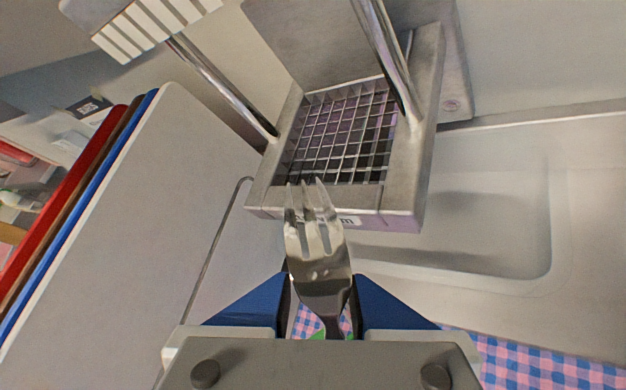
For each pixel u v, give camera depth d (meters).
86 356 0.280
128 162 0.311
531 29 0.250
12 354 0.239
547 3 0.230
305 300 0.118
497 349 0.316
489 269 0.356
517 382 0.295
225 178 0.413
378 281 0.421
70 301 0.271
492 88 0.313
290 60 0.261
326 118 0.278
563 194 0.351
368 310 0.103
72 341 0.272
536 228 0.350
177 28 0.128
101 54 0.448
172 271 0.350
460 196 0.416
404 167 0.193
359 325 0.100
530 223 0.355
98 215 0.289
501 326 0.324
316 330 0.434
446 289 0.370
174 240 0.352
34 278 0.278
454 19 0.241
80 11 0.134
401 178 0.190
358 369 0.062
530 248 0.343
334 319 0.118
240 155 0.435
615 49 0.244
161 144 0.340
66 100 0.626
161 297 0.339
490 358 0.315
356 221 0.210
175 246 0.353
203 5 0.114
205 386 0.058
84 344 0.279
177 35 0.198
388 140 0.218
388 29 0.152
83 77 0.523
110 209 0.297
